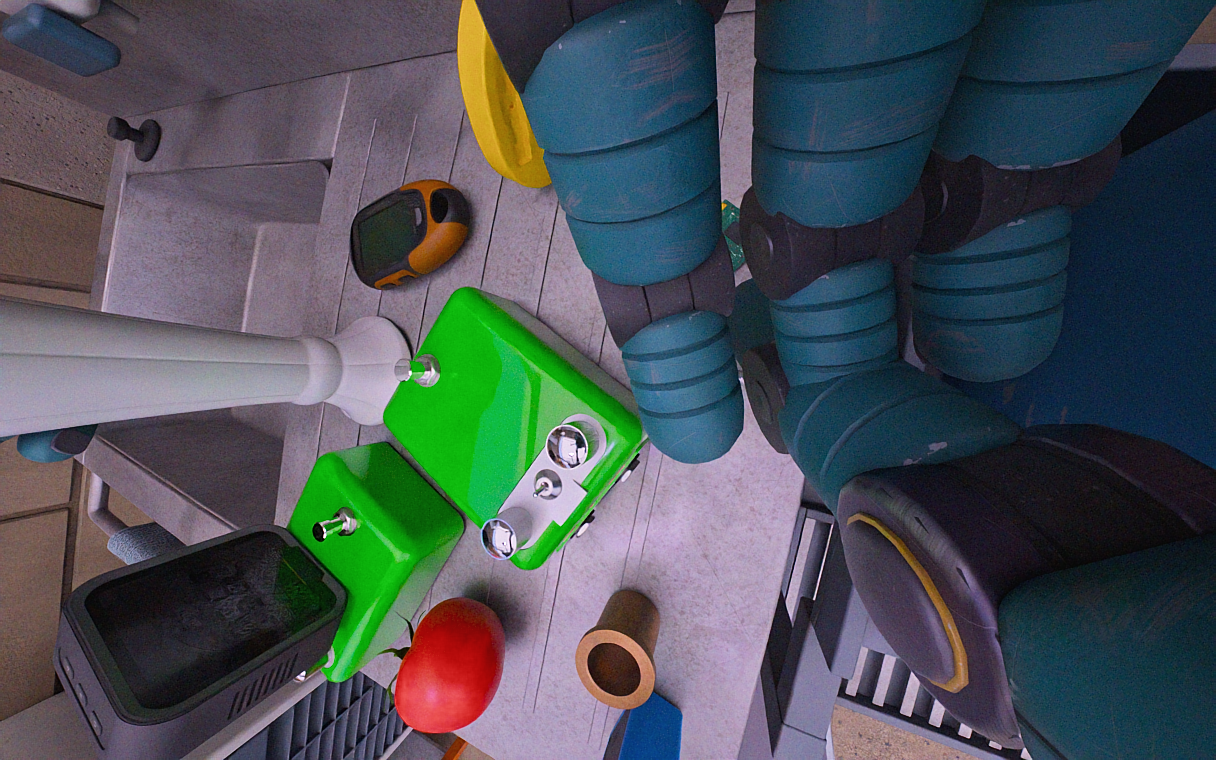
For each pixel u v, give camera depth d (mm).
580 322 209
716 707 176
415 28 231
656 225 54
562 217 215
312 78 302
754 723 678
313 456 277
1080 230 128
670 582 187
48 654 566
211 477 388
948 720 380
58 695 523
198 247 507
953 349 77
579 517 156
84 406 119
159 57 298
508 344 163
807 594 435
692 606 182
